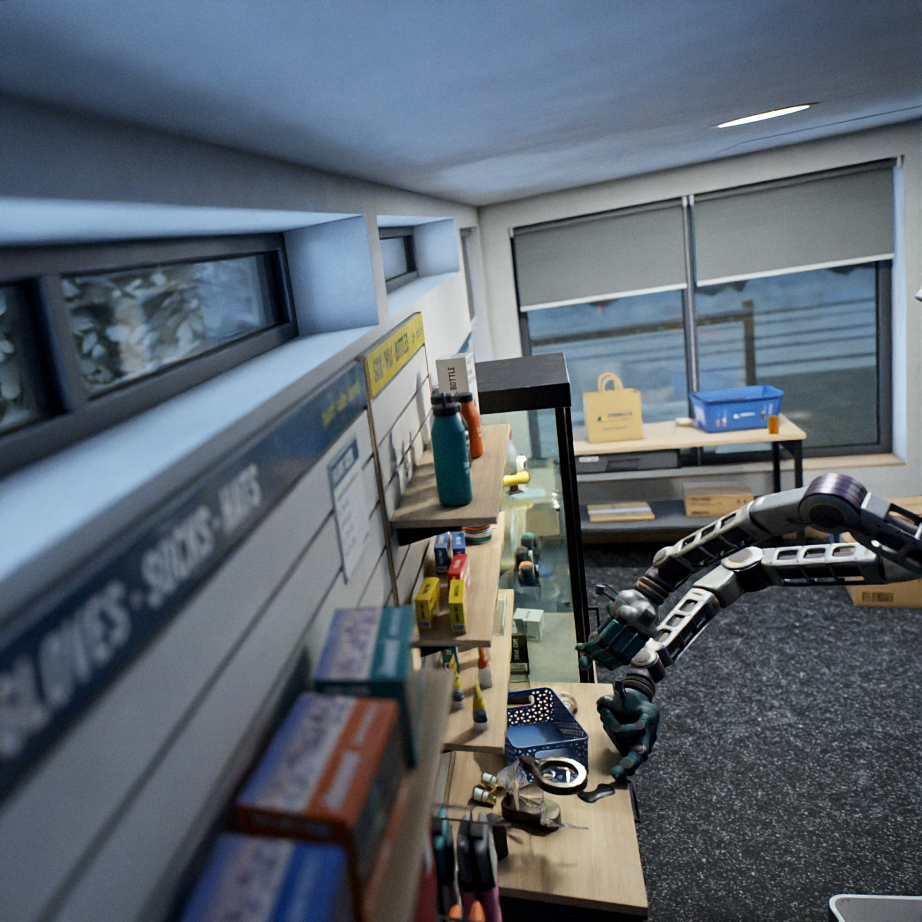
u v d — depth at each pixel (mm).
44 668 555
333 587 1266
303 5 523
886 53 1328
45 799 552
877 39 1151
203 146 972
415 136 1267
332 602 1253
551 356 2809
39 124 650
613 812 1951
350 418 1445
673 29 817
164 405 1224
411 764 954
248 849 701
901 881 2582
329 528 1274
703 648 4101
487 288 5489
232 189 1052
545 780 1824
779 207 4804
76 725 600
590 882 1760
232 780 844
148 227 1071
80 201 698
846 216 4690
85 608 608
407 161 1625
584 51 844
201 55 594
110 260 1140
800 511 1795
